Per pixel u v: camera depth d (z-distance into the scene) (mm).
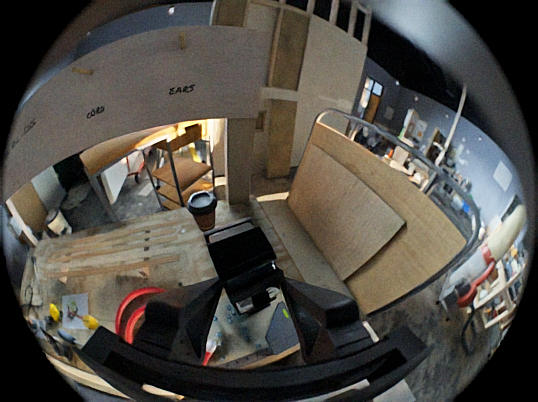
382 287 667
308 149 1133
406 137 3599
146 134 745
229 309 333
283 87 1678
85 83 119
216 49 246
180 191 1185
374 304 699
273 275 110
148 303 50
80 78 99
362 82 3998
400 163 3822
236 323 317
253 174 2324
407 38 1737
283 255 488
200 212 428
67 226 890
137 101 244
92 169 446
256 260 110
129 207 1495
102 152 555
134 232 407
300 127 2179
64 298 148
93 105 173
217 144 1861
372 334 319
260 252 113
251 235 122
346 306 60
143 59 181
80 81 104
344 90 1955
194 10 1305
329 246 1019
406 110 4956
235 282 101
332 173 941
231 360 237
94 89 149
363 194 761
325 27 1134
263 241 120
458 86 1879
